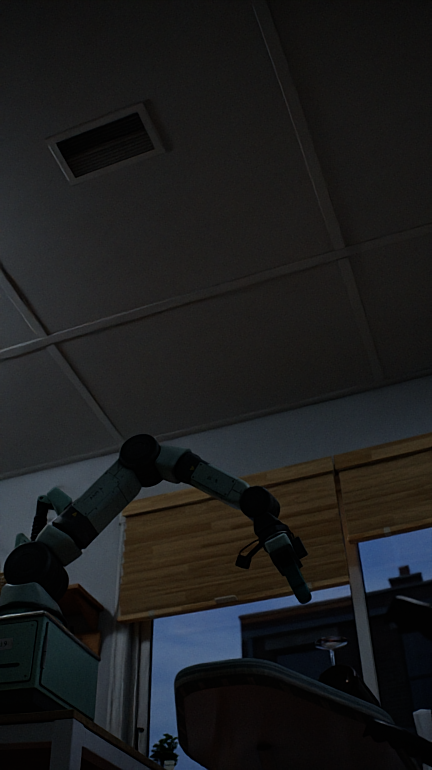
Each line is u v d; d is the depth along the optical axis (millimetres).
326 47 2044
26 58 2057
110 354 2968
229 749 1167
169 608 2712
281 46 2040
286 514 2821
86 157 2309
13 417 3255
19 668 1318
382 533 2598
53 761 1089
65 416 3251
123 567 2926
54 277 2673
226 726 1071
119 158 2318
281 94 2156
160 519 3034
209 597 2703
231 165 2338
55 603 1519
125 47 2042
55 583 1551
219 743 1140
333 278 2685
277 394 3151
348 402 3132
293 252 2598
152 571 2857
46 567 1521
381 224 2507
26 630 1371
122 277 2677
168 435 3345
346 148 2291
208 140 2271
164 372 3047
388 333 2890
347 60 2073
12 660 1335
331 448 3004
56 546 1572
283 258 2617
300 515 2803
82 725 1151
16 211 2457
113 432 3328
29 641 1352
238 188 2403
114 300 2758
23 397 3157
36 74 2096
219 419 3271
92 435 3350
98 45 2035
